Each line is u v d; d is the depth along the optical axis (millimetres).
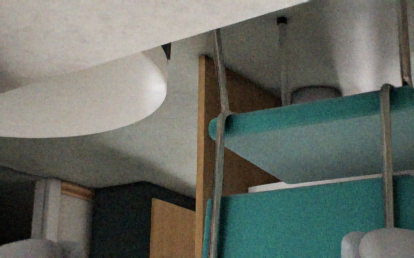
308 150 1729
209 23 305
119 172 3610
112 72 765
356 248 98
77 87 795
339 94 2642
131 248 3666
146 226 3652
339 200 1454
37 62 342
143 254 3615
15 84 366
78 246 101
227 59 2417
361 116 1526
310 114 1563
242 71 2502
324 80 2563
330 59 2407
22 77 358
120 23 306
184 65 2464
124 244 3698
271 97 2677
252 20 2171
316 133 1621
